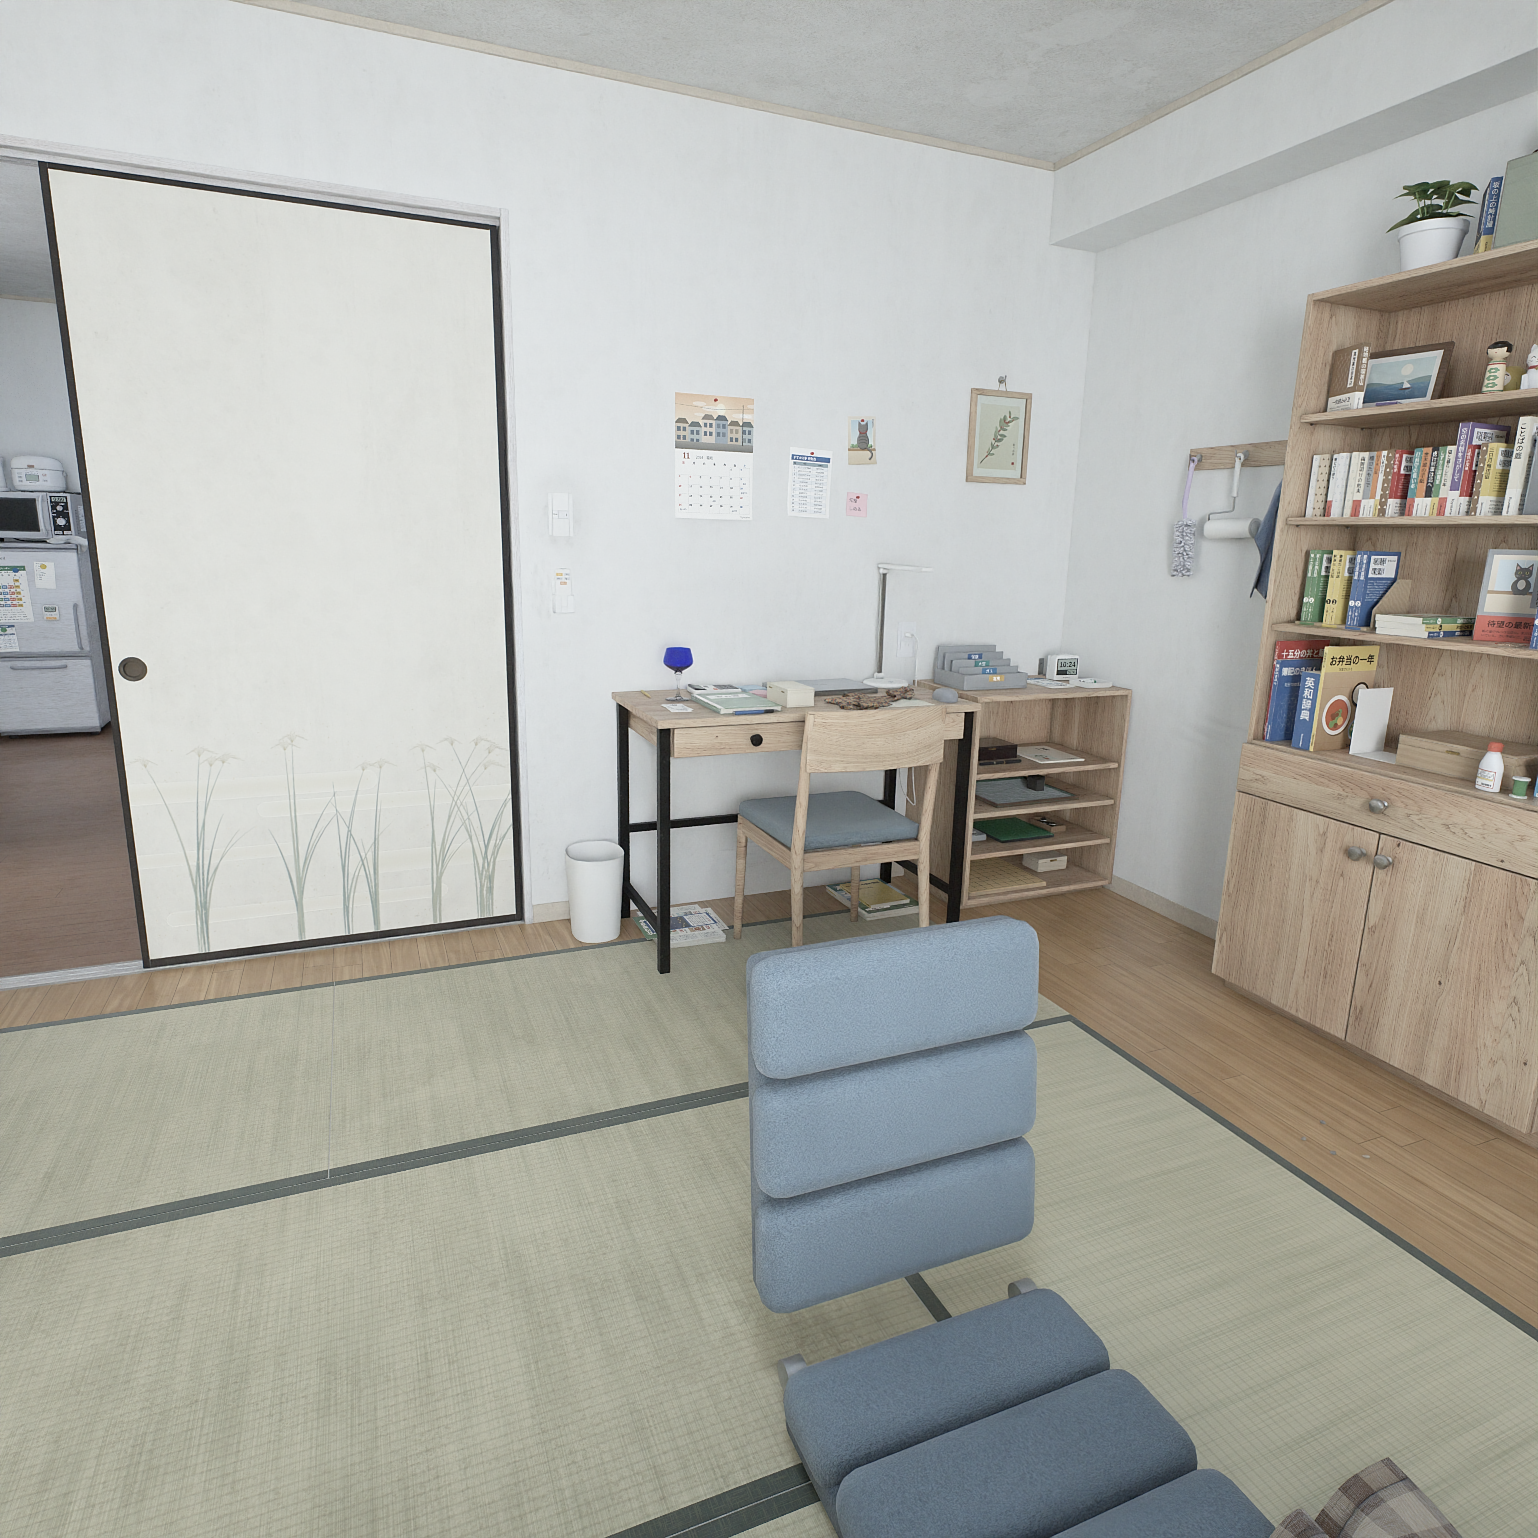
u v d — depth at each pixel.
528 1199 1.773
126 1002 2.464
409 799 2.828
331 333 2.503
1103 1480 1.160
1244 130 2.513
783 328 2.936
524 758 2.900
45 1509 1.197
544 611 2.839
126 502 2.409
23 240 4.316
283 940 2.776
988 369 3.237
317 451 2.547
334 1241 1.657
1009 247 3.171
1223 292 2.841
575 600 2.867
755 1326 1.500
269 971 2.654
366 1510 1.205
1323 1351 1.479
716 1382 1.399
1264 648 2.467
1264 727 2.516
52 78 2.167
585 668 2.922
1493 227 1.960
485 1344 1.455
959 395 3.215
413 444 2.633
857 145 2.904
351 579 2.644
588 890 2.837
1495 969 1.988
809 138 2.845
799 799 2.449
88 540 2.395
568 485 2.789
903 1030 1.352
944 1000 1.373
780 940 2.939
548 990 2.583
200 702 2.566
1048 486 3.429
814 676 3.229
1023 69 2.540
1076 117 2.818
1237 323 2.804
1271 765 2.448
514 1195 1.783
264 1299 1.529
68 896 3.150
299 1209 1.733
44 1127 1.949
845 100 2.744
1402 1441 1.332
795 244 2.895
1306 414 2.352
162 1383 1.376
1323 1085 2.214
